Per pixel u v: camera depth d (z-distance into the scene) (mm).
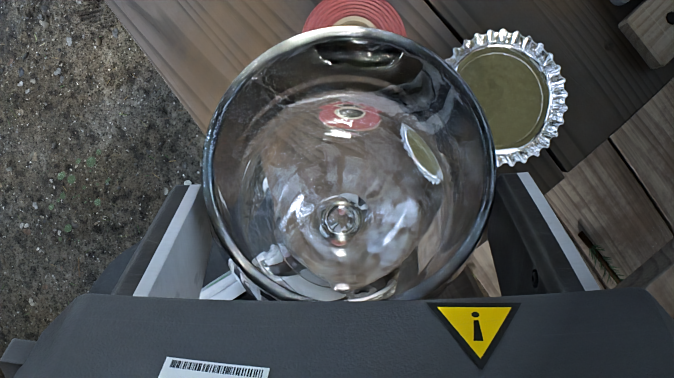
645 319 63
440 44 417
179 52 501
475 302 76
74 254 1356
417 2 425
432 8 431
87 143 1354
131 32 520
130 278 116
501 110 396
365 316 79
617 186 758
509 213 116
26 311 1404
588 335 65
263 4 474
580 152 372
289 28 465
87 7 1370
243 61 479
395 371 69
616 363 59
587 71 371
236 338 81
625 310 66
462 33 411
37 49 1420
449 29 429
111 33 1341
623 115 359
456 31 413
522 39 378
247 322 83
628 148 753
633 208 745
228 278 606
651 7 333
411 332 74
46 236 1388
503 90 396
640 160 744
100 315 91
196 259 145
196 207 148
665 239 719
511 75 394
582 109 372
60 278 1368
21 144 1427
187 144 1258
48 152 1395
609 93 364
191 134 1255
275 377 73
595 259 766
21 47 1439
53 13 1407
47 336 96
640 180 745
